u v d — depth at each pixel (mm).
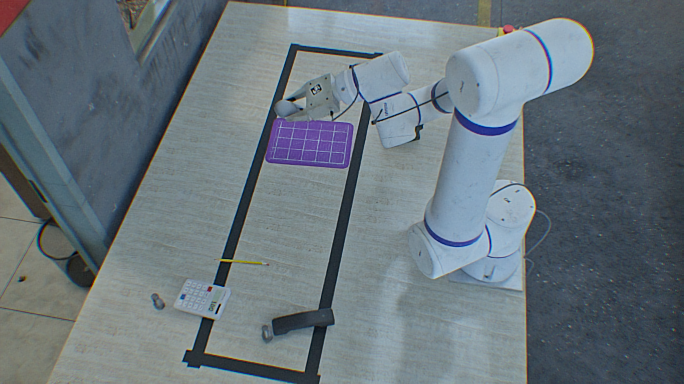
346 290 1738
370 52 2386
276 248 1827
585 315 2484
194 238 1852
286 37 2449
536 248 2687
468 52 1039
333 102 1634
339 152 2059
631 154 3024
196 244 1838
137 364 1605
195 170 2019
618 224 2762
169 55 2171
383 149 2070
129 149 1964
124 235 1861
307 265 1790
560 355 2378
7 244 2721
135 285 1753
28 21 1367
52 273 2627
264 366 1600
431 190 1959
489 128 1126
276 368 1596
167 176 2004
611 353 2381
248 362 1607
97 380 1578
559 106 3238
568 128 3138
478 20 3704
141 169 2074
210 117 2172
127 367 1600
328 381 1574
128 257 1811
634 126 3144
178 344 1640
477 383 1567
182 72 2314
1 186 2930
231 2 2601
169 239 1850
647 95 3288
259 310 1701
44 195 1662
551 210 2814
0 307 2526
